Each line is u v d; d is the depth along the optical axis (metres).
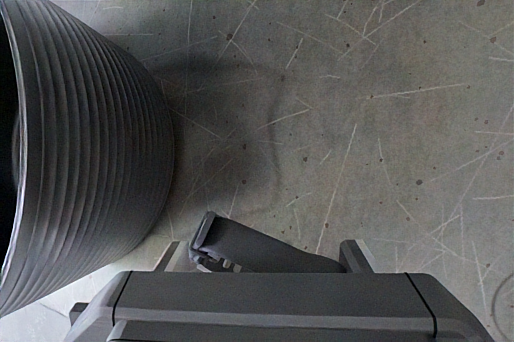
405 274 0.100
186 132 0.412
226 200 0.385
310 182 0.328
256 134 0.360
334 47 0.304
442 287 0.094
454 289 0.252
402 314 0.087
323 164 0.319
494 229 0.234
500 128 0.229
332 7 0.301
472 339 0.079
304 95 0.326
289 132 0.338
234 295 0.113
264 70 0.350
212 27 0.382
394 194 0.280
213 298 0.114
